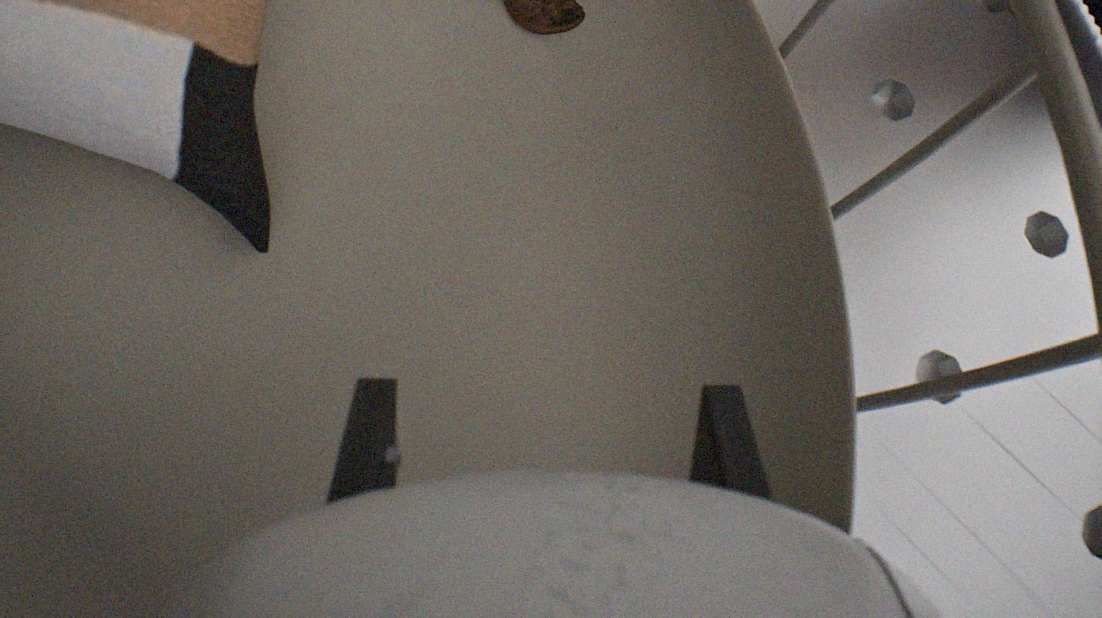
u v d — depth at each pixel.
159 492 0.198
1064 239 0.258
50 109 0.182
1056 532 0.220
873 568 0.074
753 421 0.209
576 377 0.220
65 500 0.195
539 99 0.252
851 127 0.264
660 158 0.244
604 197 0.241
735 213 0.230
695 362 0.221
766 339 0.214
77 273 0.217
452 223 0.233
